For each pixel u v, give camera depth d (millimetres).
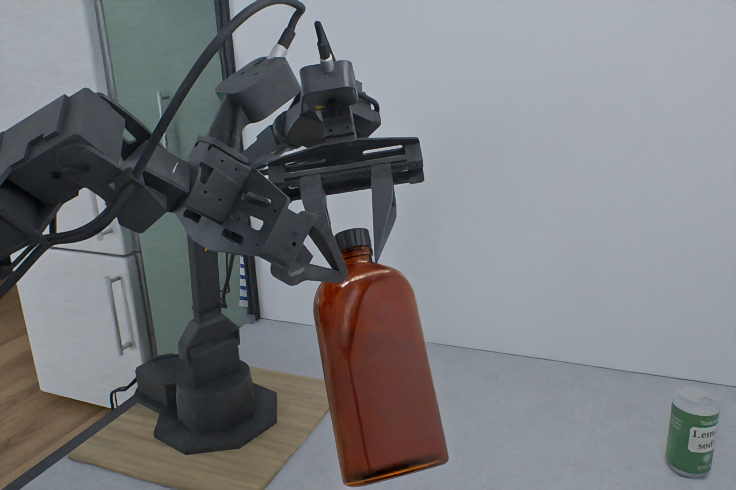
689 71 989
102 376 2297
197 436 992
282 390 1136
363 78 1203
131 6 1814
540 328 1214
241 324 2005
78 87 1929
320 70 518
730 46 959
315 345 1328
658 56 1000
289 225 389
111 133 373
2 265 4199
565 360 1214
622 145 1060
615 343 1166
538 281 1188
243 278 1811
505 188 1159
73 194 378
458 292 1259
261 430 1007
